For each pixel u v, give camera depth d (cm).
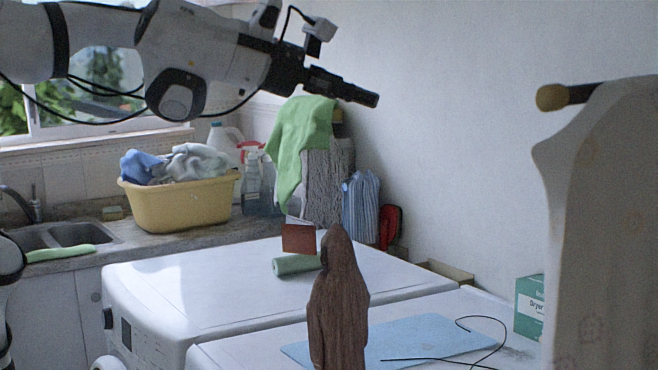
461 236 212.7
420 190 225.8
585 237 105.4
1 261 133.0
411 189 229.8
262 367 155.8
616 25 155.1
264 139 314.8
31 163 309.0
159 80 116.9
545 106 103.8
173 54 113.0
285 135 268.9
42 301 265.4
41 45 114.9
